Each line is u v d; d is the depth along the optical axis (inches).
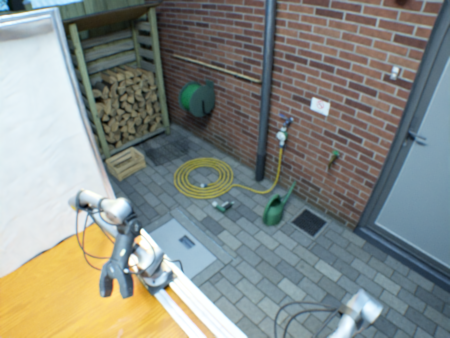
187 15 101.30
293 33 72.69
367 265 79.16
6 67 29.73
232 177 113.29
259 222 95.05
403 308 66.92
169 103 144.46
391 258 80.33
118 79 110.54
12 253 41.42
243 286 76.23
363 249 84.07
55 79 35.41
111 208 31.91
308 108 81.71
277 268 80.52
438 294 69.03
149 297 40.26
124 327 36.21
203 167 119.61
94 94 106.06
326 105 76.27
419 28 48.75
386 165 74.14
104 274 31.17
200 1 92.40
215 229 93.06
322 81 73.61
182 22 105.78
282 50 78.40
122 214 32.20
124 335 35.26
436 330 61.47
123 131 124.95
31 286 40.44
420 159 66.50
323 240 87.90
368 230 89.78
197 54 108.59
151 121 133.70
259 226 93.64
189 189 108.89
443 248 70.87
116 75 110.23
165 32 117.45
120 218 31.90
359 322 21.03
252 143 109.42
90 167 46.57
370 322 21.47
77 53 90.29
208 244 88.22
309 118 83.18
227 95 106.98
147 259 37.69
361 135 72.03
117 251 32.46
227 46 94.16
